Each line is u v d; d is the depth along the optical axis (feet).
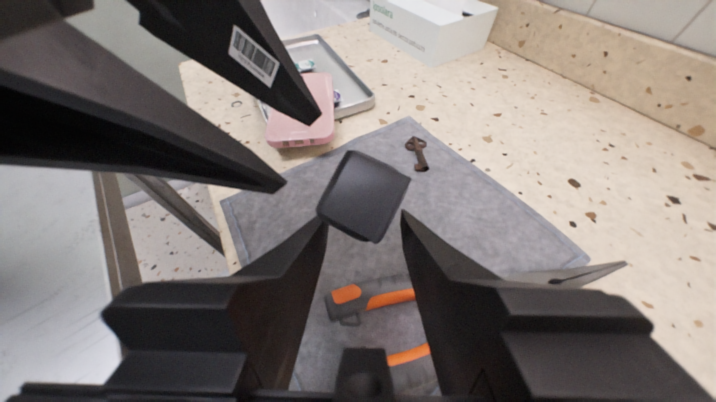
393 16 1.369
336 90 1.174
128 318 0.165
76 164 0.212
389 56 1.389
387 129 1.001
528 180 0.837
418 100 1.130
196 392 0.165
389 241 0.707
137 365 0.179
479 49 1.398
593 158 0.888
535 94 1.133
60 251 0.804
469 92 1.157
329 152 0.931
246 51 0.307
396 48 1.446
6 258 0.795
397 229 0.729
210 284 0.171
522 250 0.681
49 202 0.926
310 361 0.543
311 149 0.956
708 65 0.836
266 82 0.329
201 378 0.171
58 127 0.217
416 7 1.287
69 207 0.909
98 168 0.221
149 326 0.169
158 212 4.297
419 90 1.178
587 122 1.007
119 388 0.166
